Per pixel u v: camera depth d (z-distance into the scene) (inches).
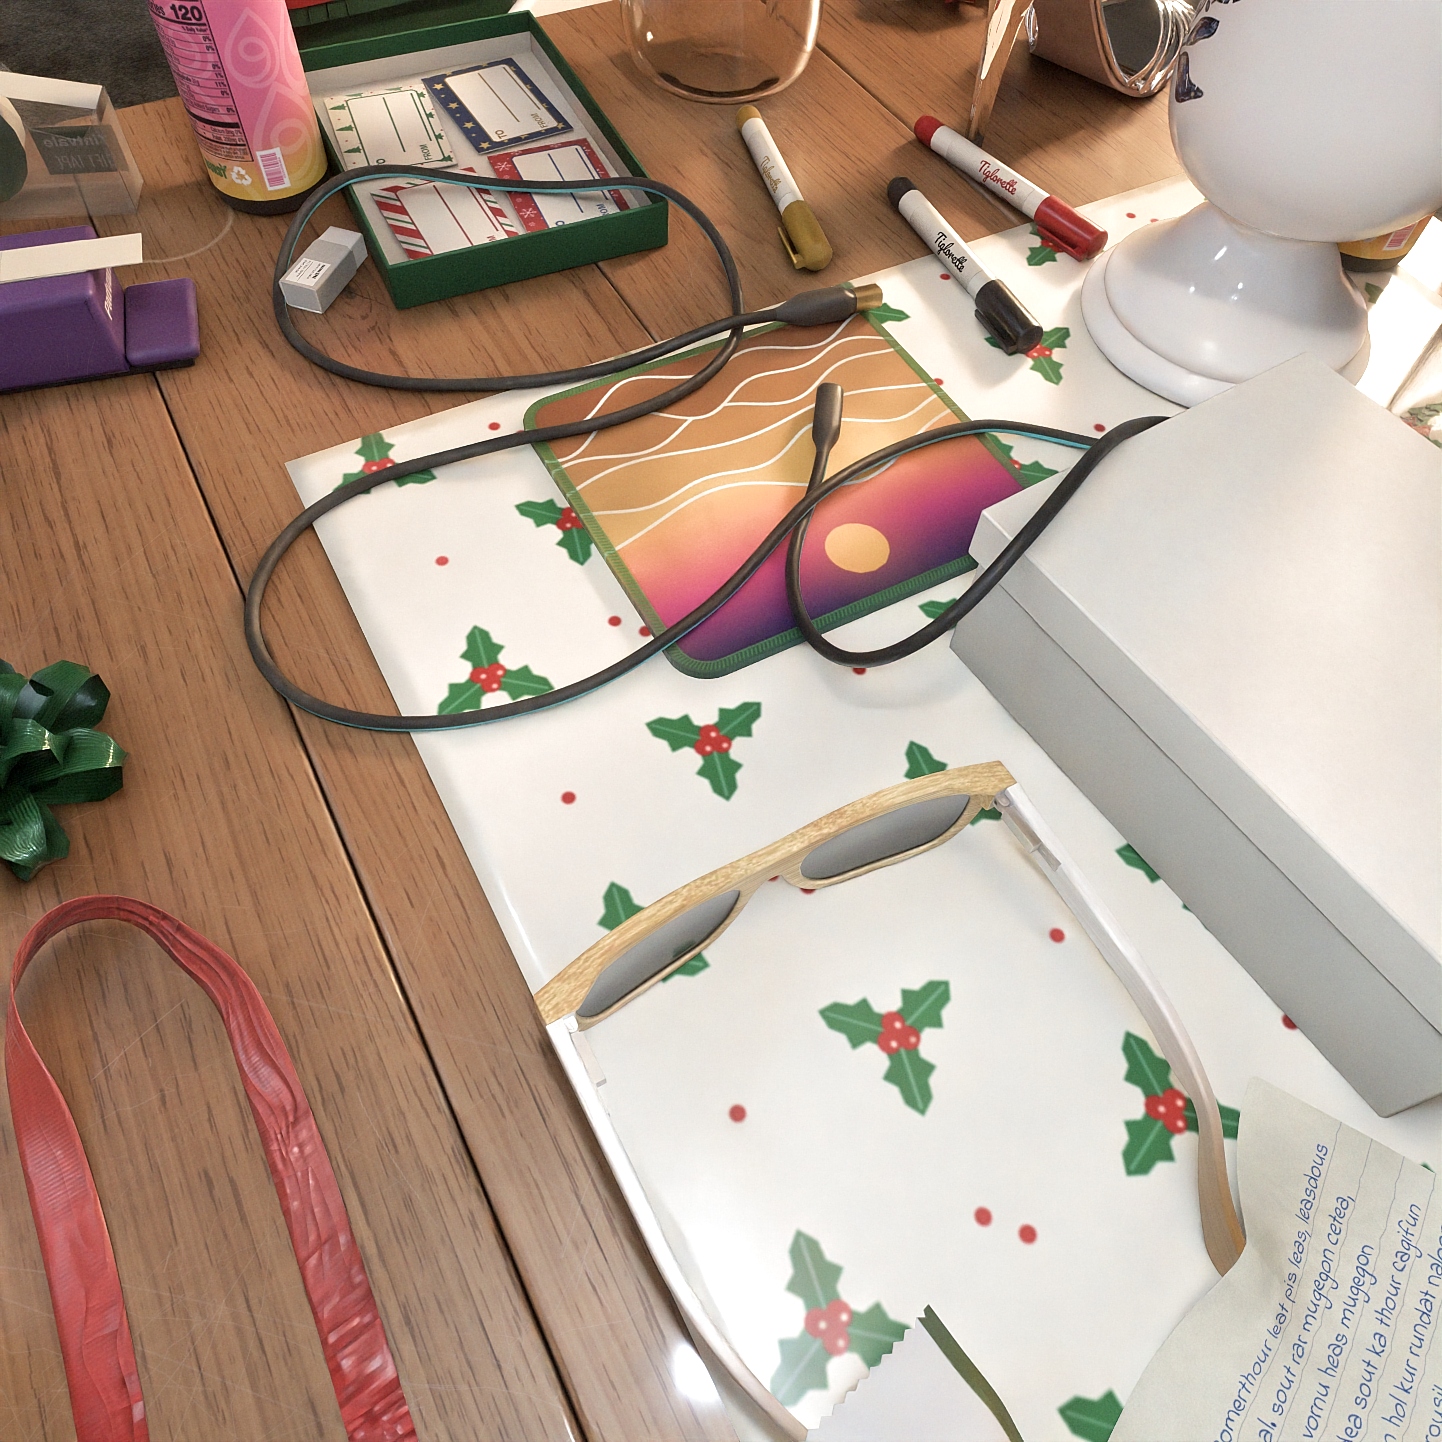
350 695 14.48
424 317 18.65
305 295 18.37
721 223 20.39
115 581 15.37
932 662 15.09
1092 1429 10.32
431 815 13.57
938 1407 9.28
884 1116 11.79
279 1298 10.69
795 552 15.60
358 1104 11.69
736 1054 12.09
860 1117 11.77
